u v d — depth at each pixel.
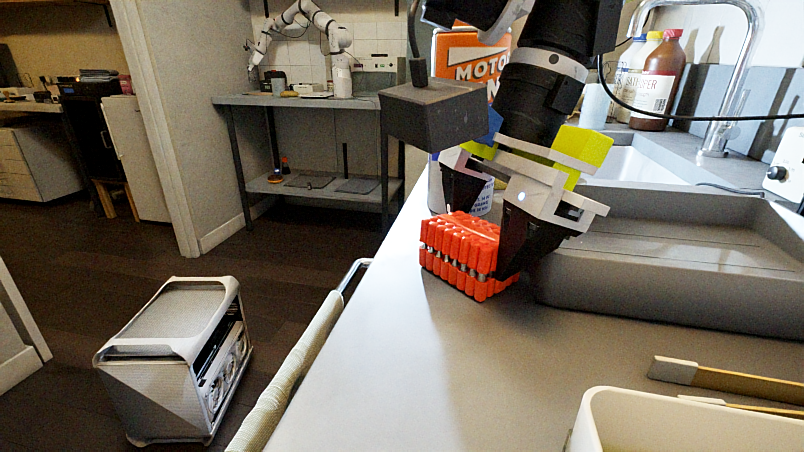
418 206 0.469
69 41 2.761
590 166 0.235
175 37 1.824
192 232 2.063
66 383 1.308
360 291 0.300
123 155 2.304
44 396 1.258
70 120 2.317
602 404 0.158
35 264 2.048
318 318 0.348
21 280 1.903
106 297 1.772
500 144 0.283
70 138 2.410
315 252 2.180
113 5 1.603
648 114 0.412
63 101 2.268
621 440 0.165
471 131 0.228
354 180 2.459
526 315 0.273
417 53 0.235
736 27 0.802
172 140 1.890
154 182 2.343
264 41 2.249
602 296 0.265
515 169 0.249
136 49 1.664
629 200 0.396
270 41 2.275
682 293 0.250
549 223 0.224
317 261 2.086
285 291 1.820
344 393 0.210
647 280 0.252
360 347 0.243
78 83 2.204
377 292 0.299
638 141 0.901
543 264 0.271
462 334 0.254
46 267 2.020
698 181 0.639
